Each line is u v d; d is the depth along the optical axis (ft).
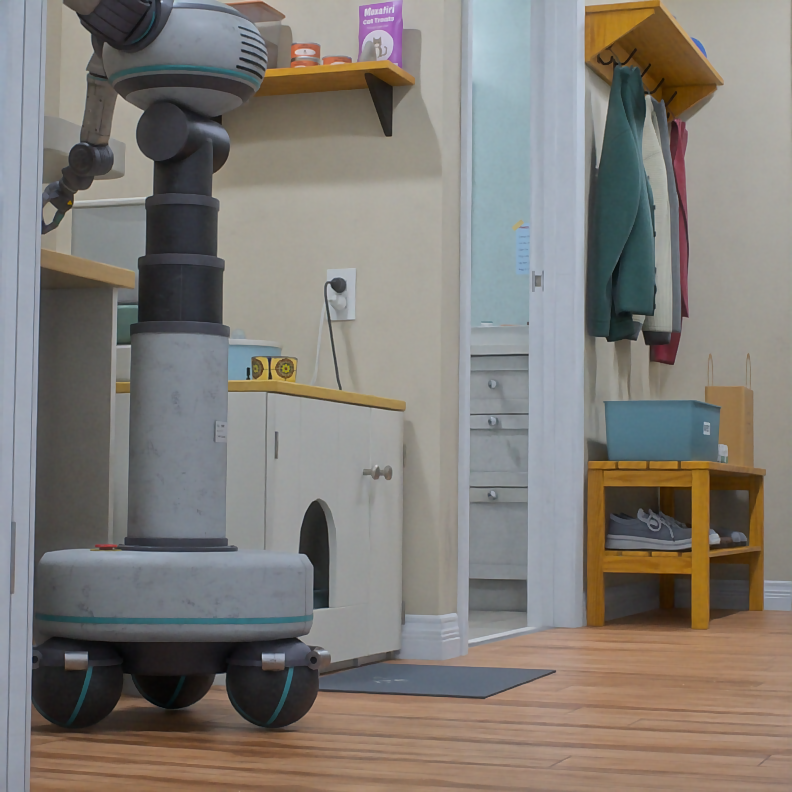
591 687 11.010
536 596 16.476
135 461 8.993
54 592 8.613
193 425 8.934
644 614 18.450
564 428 16.483
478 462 18.881
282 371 12.102
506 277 20.685
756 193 19.753
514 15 20.846
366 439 12.290
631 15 16.861
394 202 13.205
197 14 8.916
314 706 9.840
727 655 13.449
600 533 16.658
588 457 16.988
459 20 13.509
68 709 8.546
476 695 10.340
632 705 10.033
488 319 20.729
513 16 20.849
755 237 19.727
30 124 5.908
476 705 9.970
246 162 13.640
